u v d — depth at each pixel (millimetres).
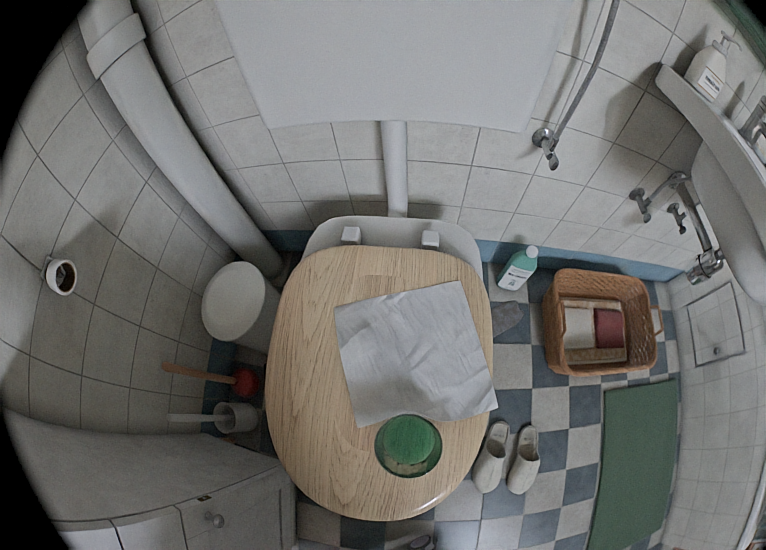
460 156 534
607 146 428
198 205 504
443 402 364
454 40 210
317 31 195
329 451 333
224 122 420
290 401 360
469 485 678
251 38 183
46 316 117
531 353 845
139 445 279
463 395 371
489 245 858
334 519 617
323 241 519
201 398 603
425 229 532
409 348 395
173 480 242
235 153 511
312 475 317
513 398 786
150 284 428
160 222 442
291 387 368
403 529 614
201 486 275
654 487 589
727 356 516
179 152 369
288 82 257
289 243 920
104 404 243
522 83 250
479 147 505
